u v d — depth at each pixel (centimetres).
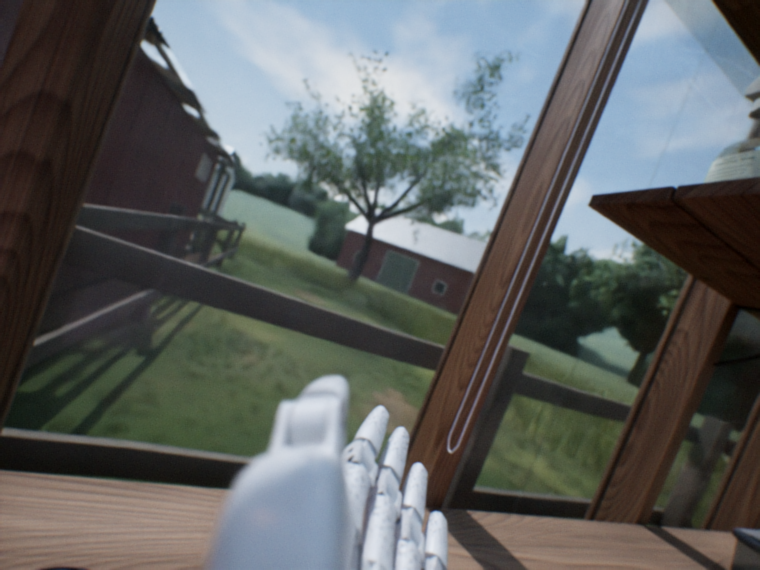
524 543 46.5
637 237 51.5
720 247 44.2
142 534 28.0
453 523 44.9
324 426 6.7
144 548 27.0
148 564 26.0
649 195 39.8
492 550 42.6
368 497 13.5
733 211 35.1
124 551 26.2
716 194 33.8
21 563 23.1
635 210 43.2
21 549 23.8
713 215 37.3
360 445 13.9
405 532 13.2
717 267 51.0
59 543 25.1
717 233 40.9
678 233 44.9
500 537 45.8
